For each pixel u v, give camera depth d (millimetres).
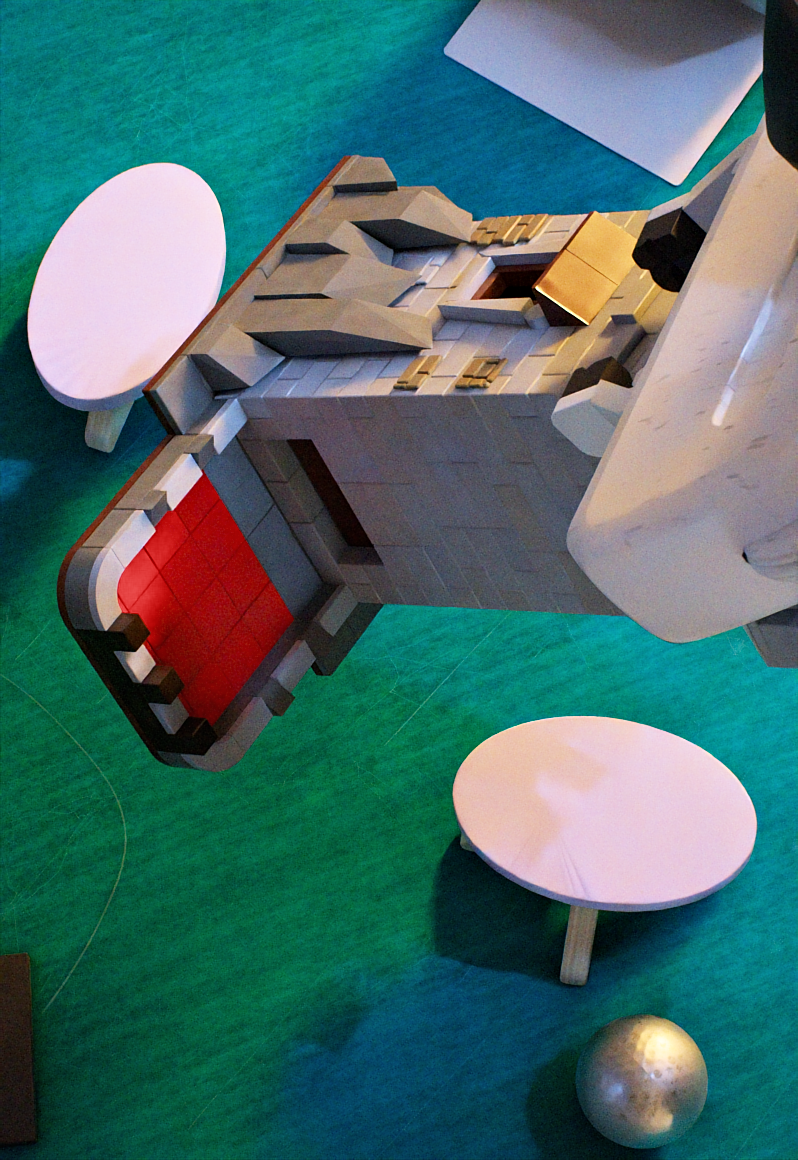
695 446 604
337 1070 939
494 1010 945
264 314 811
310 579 843
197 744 787
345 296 804
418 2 1098
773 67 444
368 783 977
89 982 953
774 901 956
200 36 1095
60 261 995
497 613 999
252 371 801
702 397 616
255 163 1072
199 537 808
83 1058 943
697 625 616
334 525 836
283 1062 941
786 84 438
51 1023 948
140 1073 941
